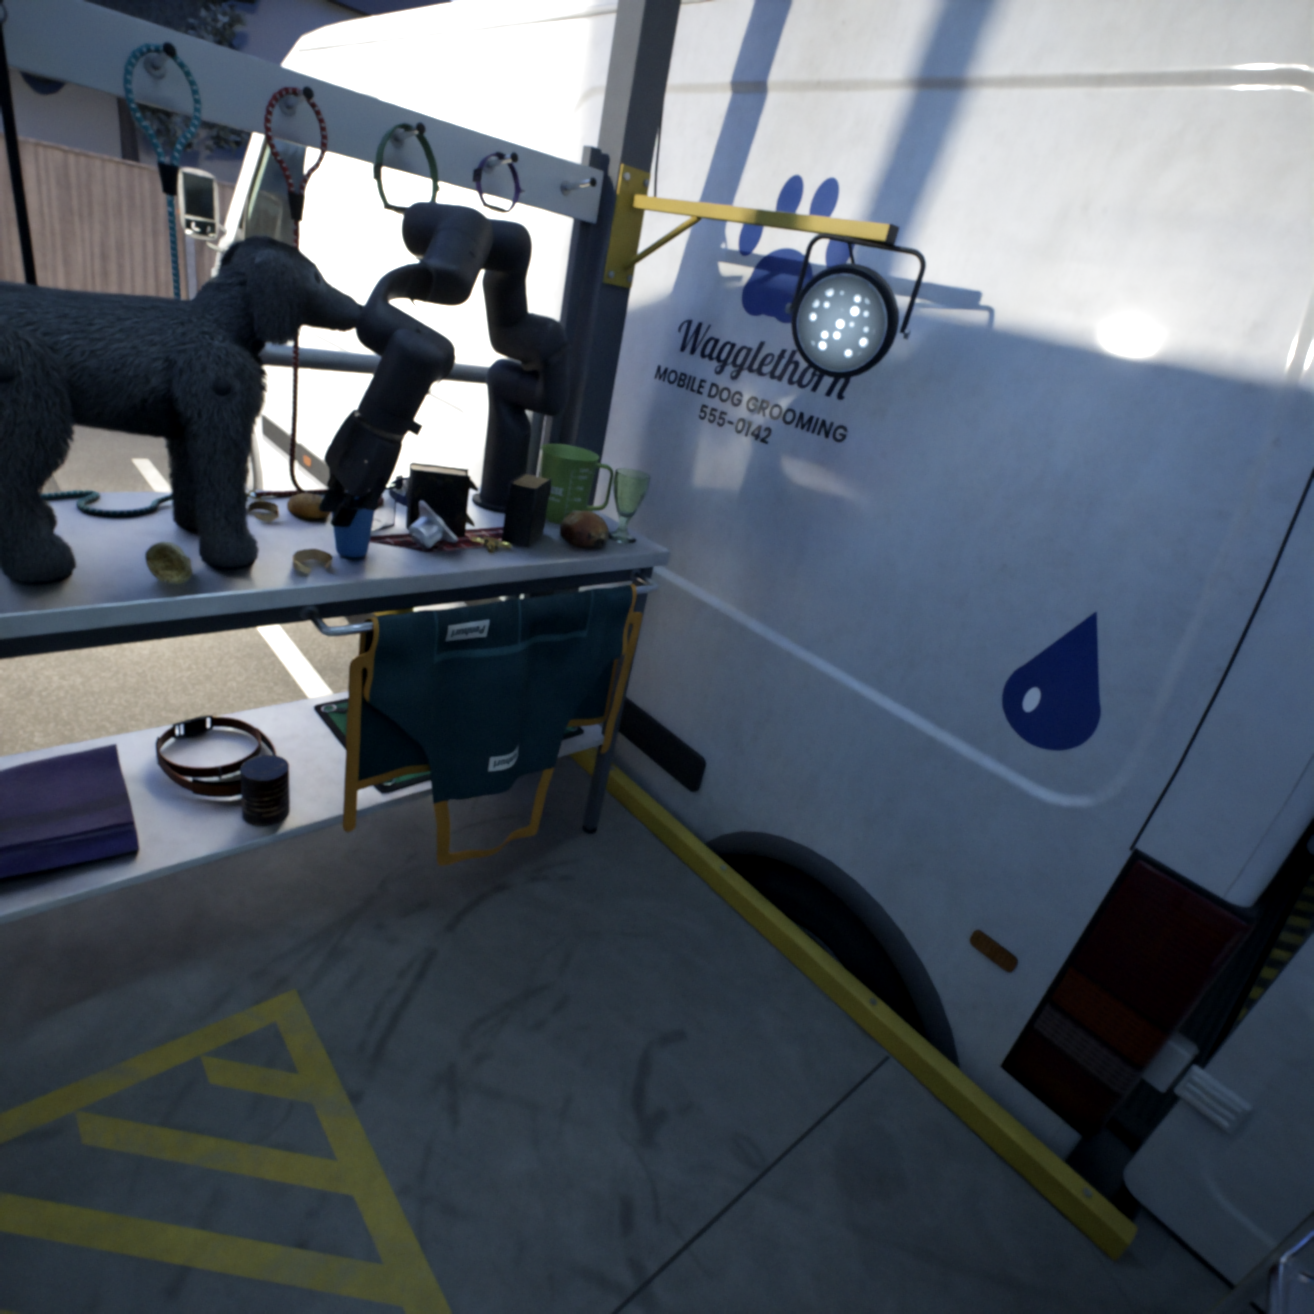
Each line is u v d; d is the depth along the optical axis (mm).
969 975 1501
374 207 2965
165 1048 1283
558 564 1464
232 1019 1351
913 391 1443
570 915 1721
